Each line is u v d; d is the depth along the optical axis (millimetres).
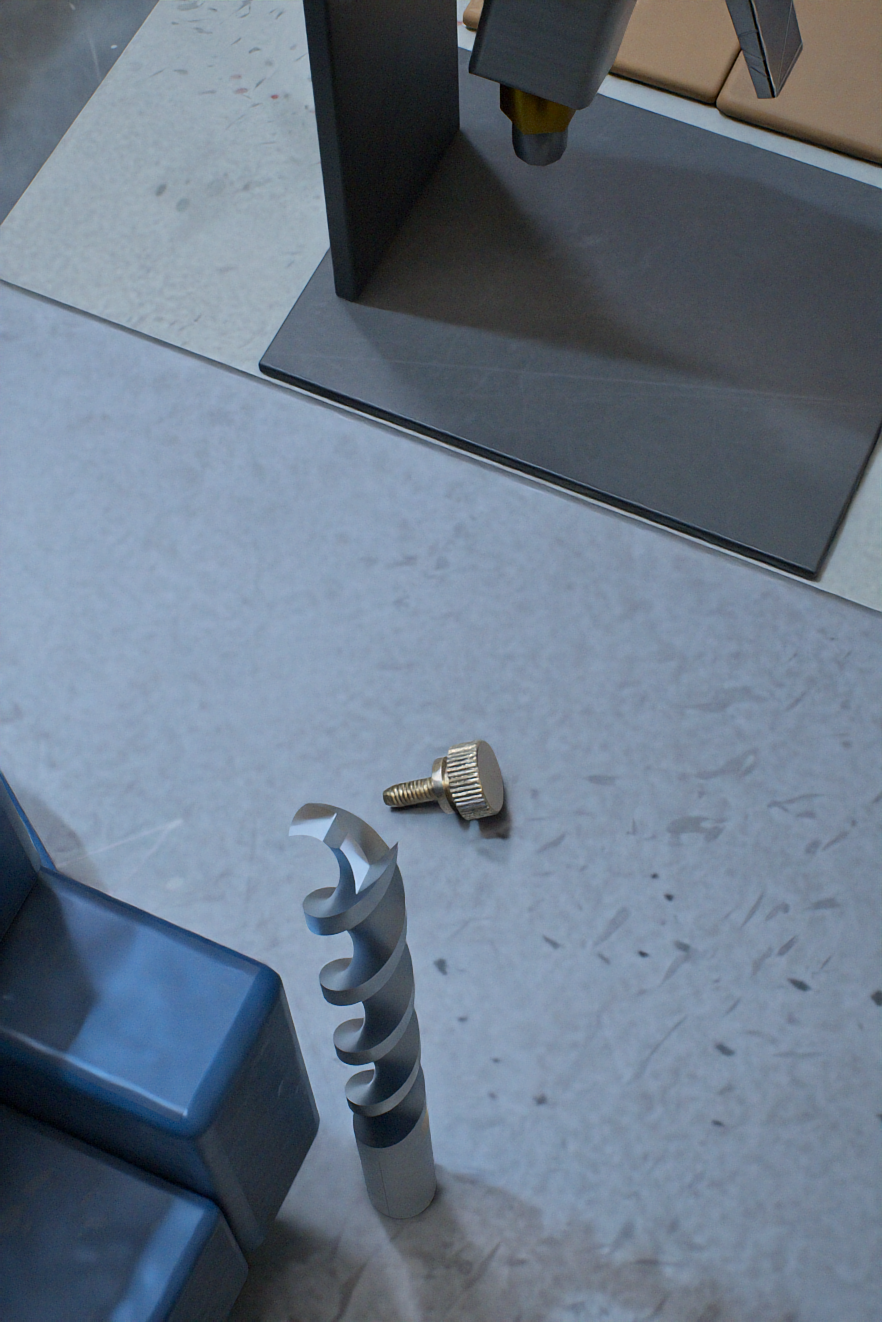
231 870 339
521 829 341
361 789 345
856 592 485
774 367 509
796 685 352
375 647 357
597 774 345
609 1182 315
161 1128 236
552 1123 319
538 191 535
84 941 244
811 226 529
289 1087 266
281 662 356
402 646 357
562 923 334
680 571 362
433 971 330
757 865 338
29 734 350
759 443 500
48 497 371
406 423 505
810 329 514
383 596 361
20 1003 241
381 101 483
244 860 339
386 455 374
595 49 439
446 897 336
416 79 499
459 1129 319
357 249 505
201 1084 236
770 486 494
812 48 553
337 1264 310
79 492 371
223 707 352
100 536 367
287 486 371
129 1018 240
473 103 548
